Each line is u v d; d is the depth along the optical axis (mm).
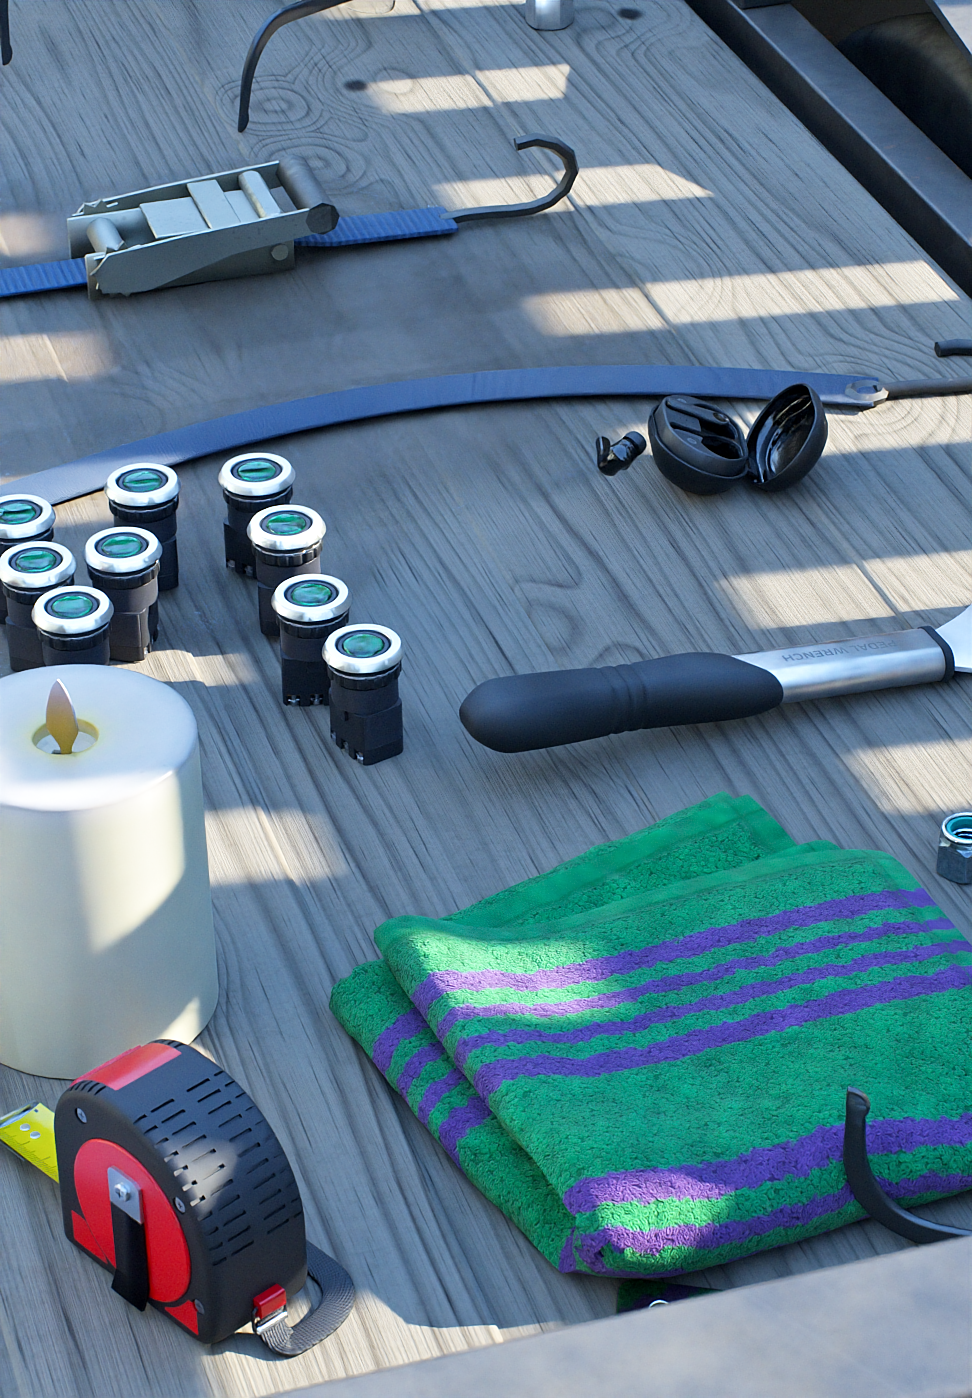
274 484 1334
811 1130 1034
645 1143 1024
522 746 1226
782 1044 1073
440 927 1116
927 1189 1039
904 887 1143
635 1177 1011
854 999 1089
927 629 1294
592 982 1101
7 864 1062
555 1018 1085
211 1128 983
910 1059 1064
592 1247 1002
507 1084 1052
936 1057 1065
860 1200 1034
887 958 1107
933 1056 1066
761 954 1111
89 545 1297
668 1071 1064
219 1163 979
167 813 1068
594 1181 1011
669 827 1176
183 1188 973
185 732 1080
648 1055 1070
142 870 1069
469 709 1228
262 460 1351
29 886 1064
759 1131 1034
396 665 1243
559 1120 1034
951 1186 1041
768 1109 1043
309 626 1266
